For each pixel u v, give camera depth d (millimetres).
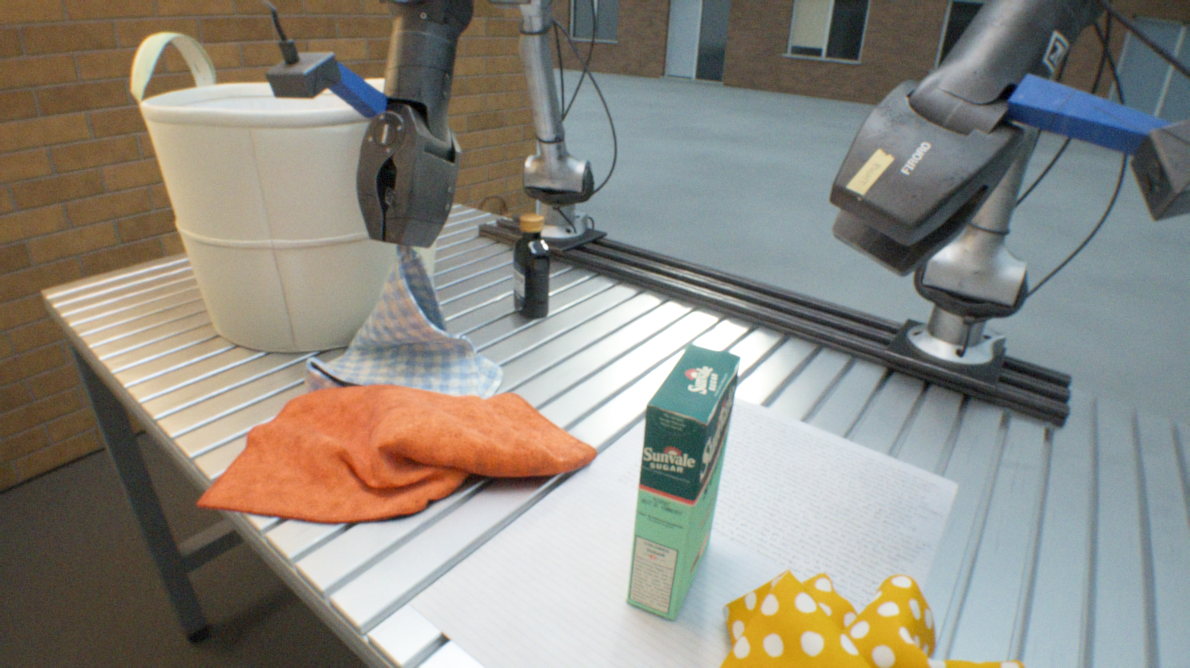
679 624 433
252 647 1258
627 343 814
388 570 465
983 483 582
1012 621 436
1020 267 685
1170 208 317
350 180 673
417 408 564
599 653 410
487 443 545
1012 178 654
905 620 354
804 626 336
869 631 356
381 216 578
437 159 594
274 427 589
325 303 728
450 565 482
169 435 597
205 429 608
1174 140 305
